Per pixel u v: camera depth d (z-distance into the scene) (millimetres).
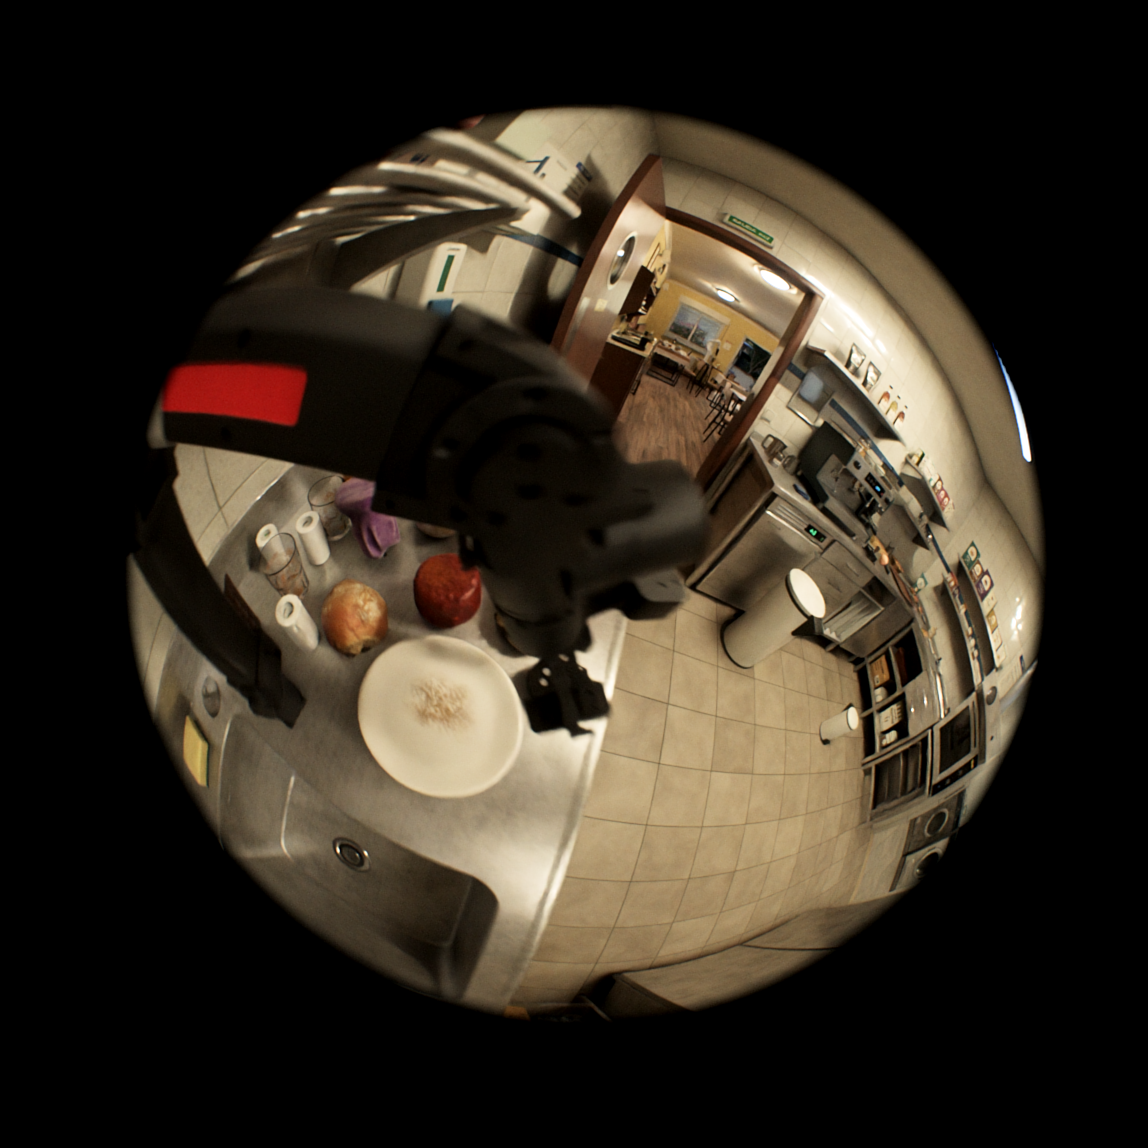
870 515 1494
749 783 1179
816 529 1361
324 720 241
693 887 735
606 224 493
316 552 339
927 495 1279
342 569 373
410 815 220
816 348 1024
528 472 79
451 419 66
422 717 296
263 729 174
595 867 781
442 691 326
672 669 1511
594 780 1051
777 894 621
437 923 181
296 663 261
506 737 314
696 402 5549
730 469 1891
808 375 1262
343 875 165
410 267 283
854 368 975
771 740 1384
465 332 51
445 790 246
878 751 1264
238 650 112
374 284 262
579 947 422
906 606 1424
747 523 1538
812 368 1221
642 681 1417
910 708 1127
